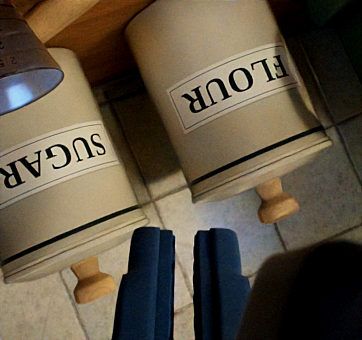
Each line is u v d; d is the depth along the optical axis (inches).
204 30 17.64
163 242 6.59
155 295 5.81
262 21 18.23
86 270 18.74
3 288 22.99
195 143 18.10
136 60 19.29
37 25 13.65
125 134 24.75
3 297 22.95
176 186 24.87
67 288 23.45
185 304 24.27
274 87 17.75
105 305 23.65
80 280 18.81
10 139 17.16
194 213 24.86
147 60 18.62
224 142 17.62
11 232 17.32
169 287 5.97
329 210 26.04
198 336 5.73
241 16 17.86
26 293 23.13
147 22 18.21
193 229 24.76
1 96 12.12
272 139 17.47
